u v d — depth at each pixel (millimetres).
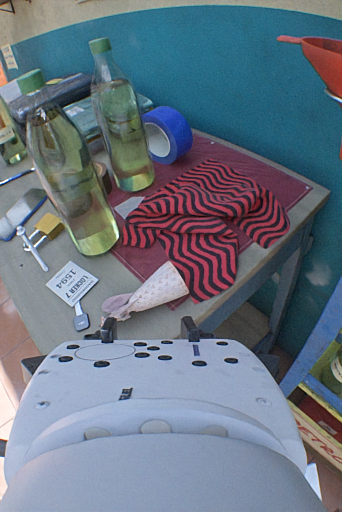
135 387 91
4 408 1098
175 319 399
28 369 141
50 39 974
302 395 868
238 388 92
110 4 600
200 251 460
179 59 605
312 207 487
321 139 473
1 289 1534
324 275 688
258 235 463
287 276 715
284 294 770
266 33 396
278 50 407
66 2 710
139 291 395
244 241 462
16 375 1197
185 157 633
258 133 591
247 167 581
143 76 748
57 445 56
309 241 643
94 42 357
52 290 460
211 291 414
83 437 56
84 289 449
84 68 950
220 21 442
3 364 1239
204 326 487
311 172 543
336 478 733
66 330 413
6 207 642
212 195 501
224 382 96
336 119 417
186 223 472
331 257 634
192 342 148
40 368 111
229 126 645
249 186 536
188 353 126
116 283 451
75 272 475
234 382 97
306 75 403
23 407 80
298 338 959
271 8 345
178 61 612
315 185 522
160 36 586
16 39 1238
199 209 463
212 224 458
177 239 484
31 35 1072
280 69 435
